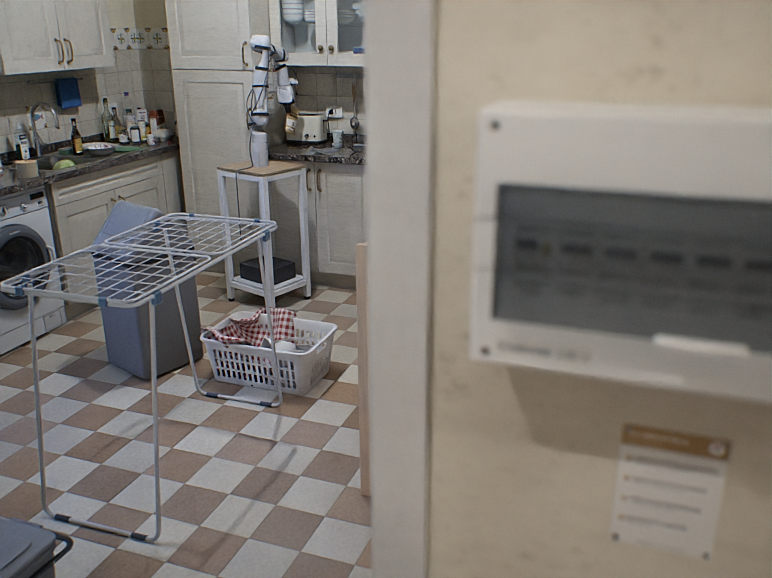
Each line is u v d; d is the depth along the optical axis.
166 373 3.784
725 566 0.789
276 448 3.114
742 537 0.772
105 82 5.238
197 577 2.394
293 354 3.433
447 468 0.871
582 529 0.835
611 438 0.786
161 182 5.033
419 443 0.860
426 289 0.793
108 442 3.166
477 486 0.865
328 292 4.897
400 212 0.774
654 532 0.803
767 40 0.620
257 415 3.376
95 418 3.358
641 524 0.805
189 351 3.449
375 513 0.917
